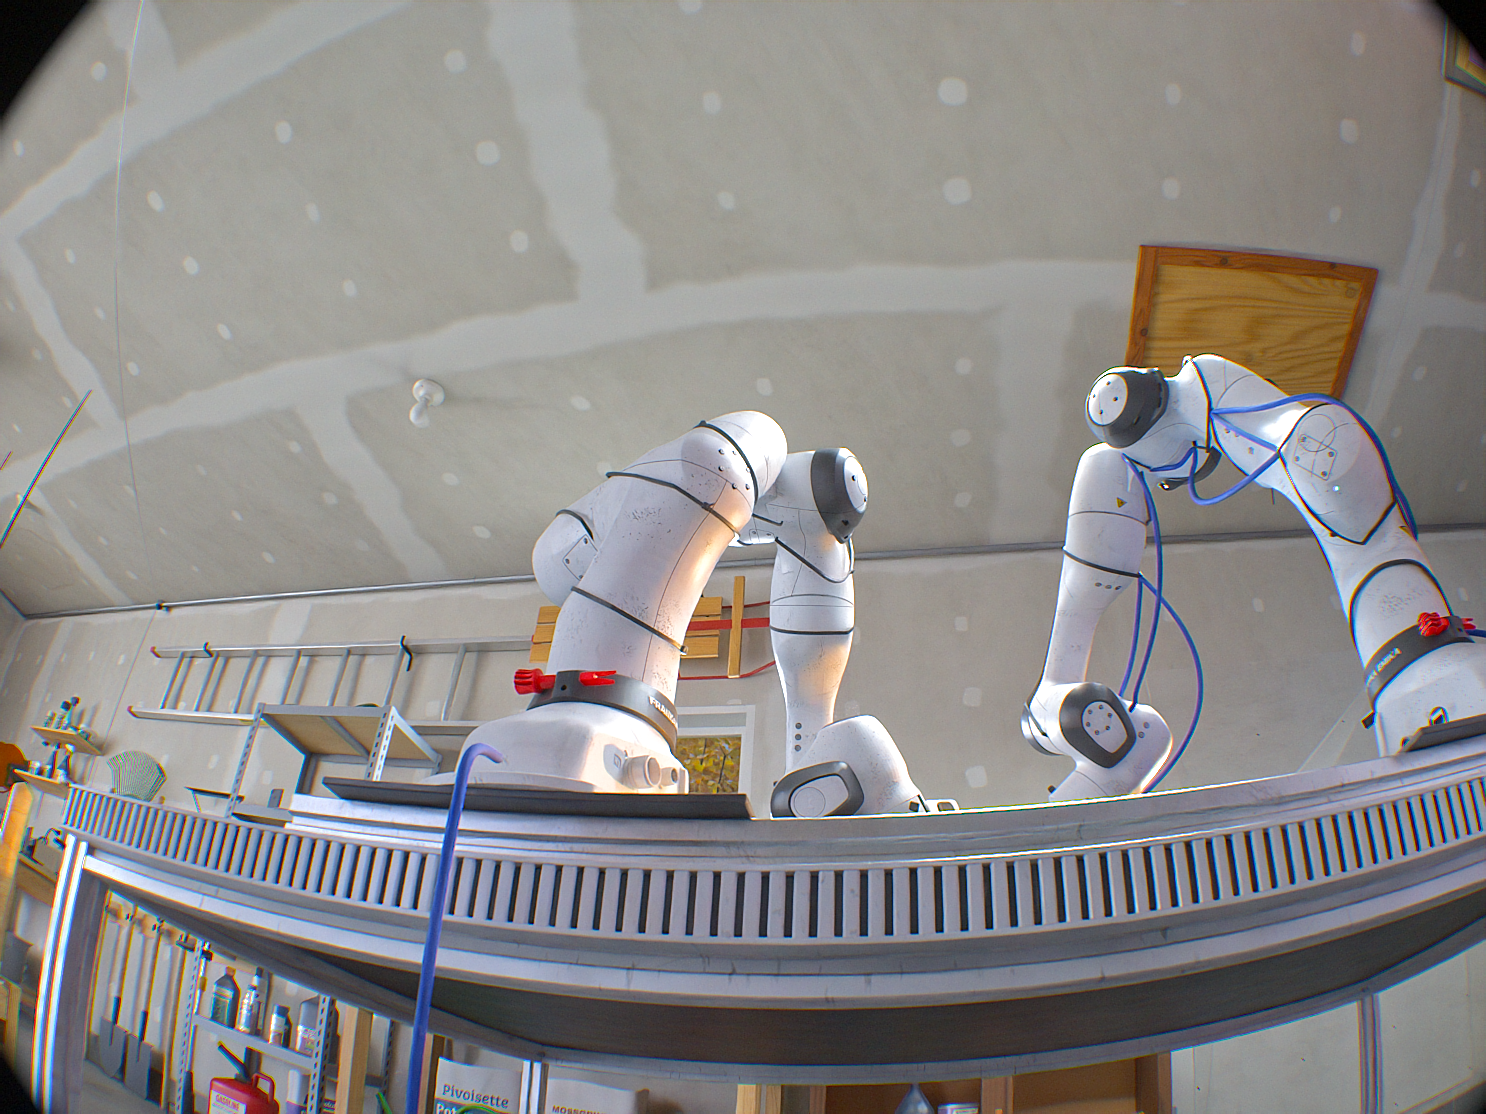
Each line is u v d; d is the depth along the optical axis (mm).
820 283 2250
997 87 1709
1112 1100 1785
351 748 2939
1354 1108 1575
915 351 2425
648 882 416
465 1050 2246
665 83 1760
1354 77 1402
